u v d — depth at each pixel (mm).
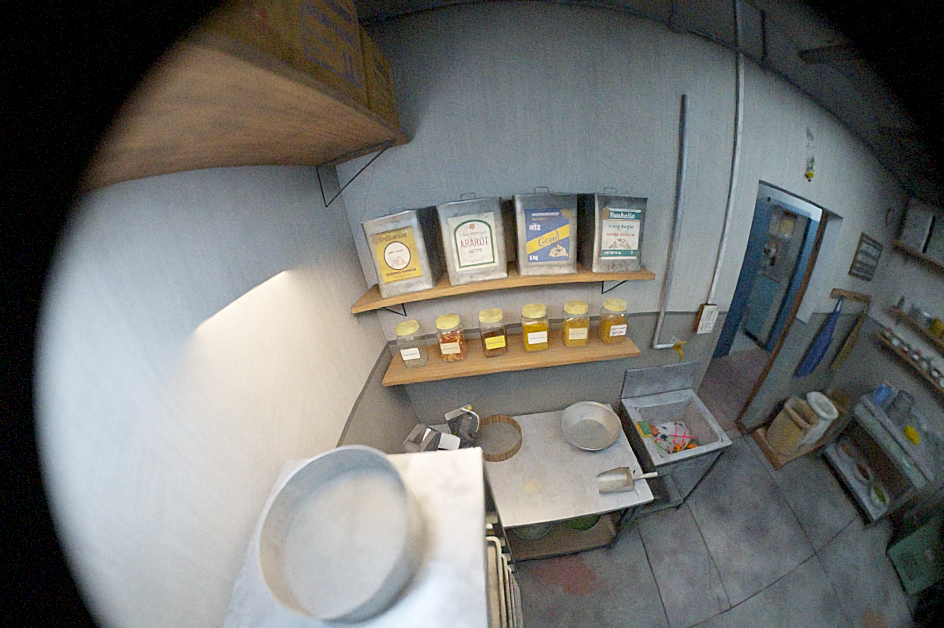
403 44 419
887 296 959
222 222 286
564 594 1344
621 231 726
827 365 1578
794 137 544
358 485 387
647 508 1714
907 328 803
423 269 756
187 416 240
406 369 1027
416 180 739
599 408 1385
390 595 247
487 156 716
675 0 273
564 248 753
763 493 1572
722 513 1551
